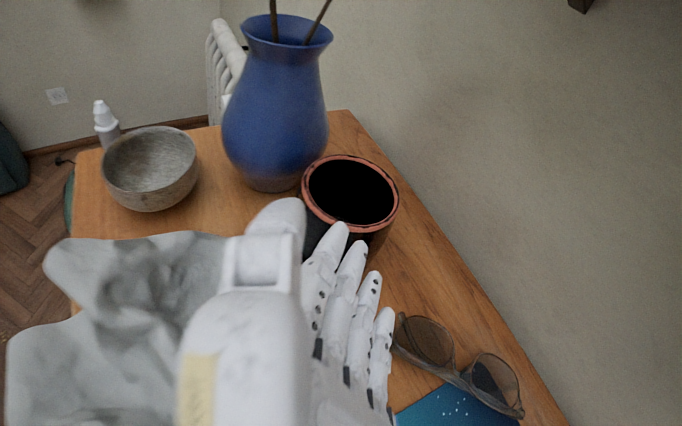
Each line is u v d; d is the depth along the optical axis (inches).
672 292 6.20
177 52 49.24
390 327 6.87
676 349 6.15
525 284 10.93
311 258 5.96
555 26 7.58
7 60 34.68
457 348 10.10
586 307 8.72
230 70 26.86
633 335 7.30
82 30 38.11
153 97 53.66
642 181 6.59
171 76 52.26
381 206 10.25
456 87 11.80
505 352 10.28
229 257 2.43
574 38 7.21
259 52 8.29
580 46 7.14
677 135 5.55
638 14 5.53
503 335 10.72
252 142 9.97
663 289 6.42
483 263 12.74
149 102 54.02
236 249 2.47
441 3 11.05
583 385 9.00
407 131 15.22
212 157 13.34
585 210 8.31
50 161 48.46
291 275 2.35
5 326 30.55
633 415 7.30
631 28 5.79
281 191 12.56
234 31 40.57
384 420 4.50
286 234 2.56
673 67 5.23
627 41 5.99
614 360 7.90
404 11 12.95
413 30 12.87
